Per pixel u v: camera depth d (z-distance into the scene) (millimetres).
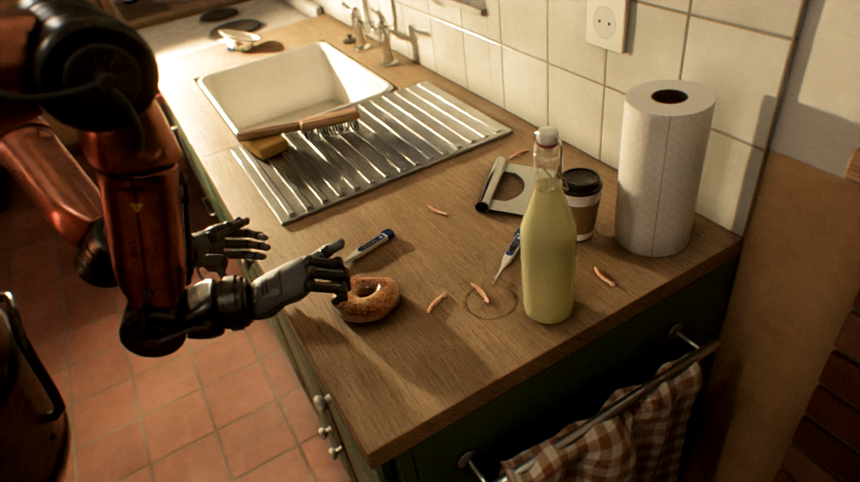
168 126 542
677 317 882
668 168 760
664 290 819
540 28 1071
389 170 1129
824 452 863
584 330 762
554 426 852
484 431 758
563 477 804
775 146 766
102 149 501
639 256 860
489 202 983
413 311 825
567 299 751
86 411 1916
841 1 628
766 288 873
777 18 687
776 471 1016
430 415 685
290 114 1868
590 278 835
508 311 803
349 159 1175
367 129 1281
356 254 929
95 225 709
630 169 795
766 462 1029
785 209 790
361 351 777
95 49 441
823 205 740
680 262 839
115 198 544
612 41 917
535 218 683
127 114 484
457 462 762
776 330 889
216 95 1739
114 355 2108
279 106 1855
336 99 1912
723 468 1144
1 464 575
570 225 688
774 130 758
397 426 678
